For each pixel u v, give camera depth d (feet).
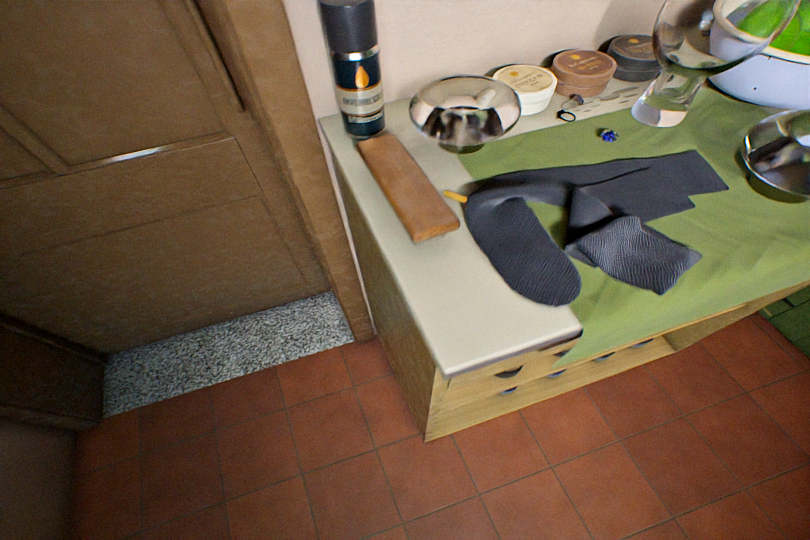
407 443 3.464
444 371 1.033
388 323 2.234
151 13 1.772
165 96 2.091
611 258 1.145
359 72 1.322
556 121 1.600
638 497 3.157
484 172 1.439
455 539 3.051
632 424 3.469
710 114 1.574
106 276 3.081
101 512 3.264
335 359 3.940
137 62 1.917
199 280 3.502
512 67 1.653
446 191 1.388
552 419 3.524
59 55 1.799
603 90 1.688
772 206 1.289
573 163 1.447
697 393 3.595
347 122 1.527
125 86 1.990
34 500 3.018
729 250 1.195
